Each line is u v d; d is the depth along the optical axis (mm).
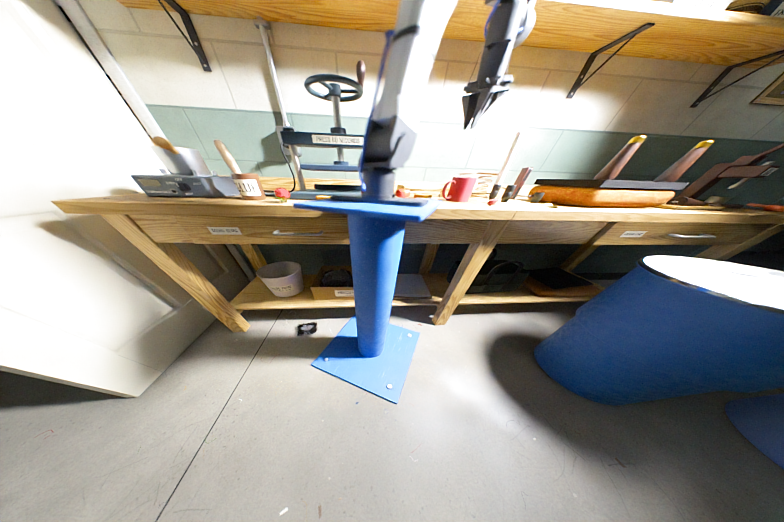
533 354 885
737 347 385
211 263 1012
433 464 534
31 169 461
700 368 437
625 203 585
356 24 552
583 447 578
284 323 1021
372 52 609
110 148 618
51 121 496
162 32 555
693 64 678
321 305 924
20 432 571
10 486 474
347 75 642
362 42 592
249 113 697
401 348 881
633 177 972
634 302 509
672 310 443
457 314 1132
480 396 706
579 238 643
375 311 553
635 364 531
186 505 456
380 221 334
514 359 857
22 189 448
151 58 588
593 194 555
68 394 670
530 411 665
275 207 459
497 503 473
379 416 637
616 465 543
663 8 481
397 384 727
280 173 851
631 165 926
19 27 453
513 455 557
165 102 661
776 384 395
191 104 669
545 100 724
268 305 912
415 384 740
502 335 988
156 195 518
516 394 716
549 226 597
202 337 918
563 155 873
